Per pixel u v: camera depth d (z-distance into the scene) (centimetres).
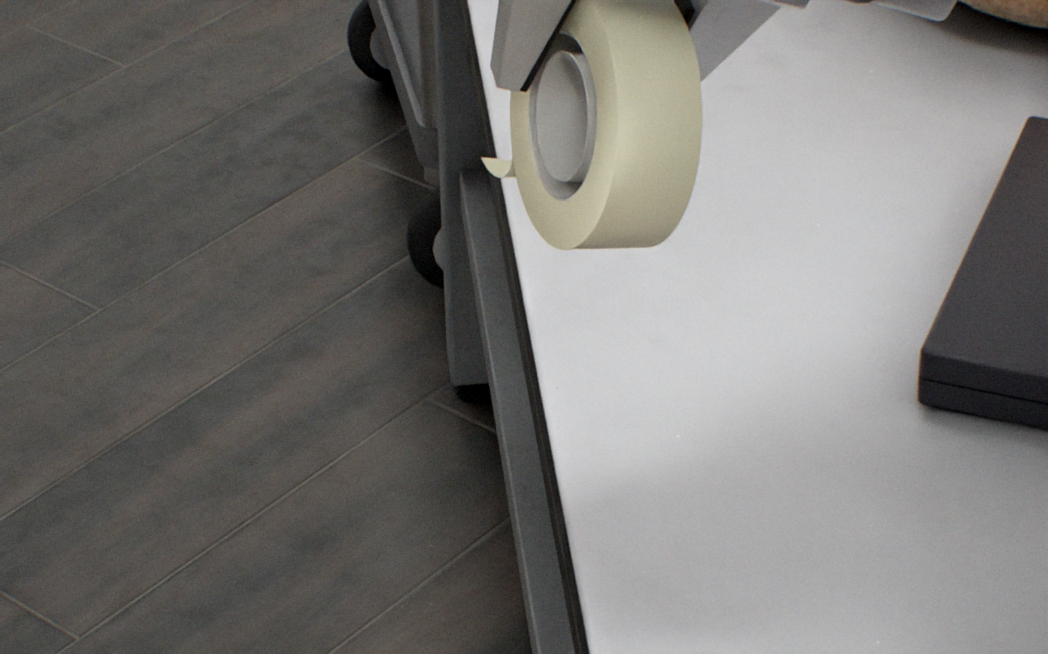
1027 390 71.2
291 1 274.1
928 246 79.8
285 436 211.4
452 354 211.2
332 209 239.7
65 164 247.7
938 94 87.6
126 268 232.4
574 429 72.6
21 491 206.1
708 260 79.4
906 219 81.1
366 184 243.2
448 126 200.3
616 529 68.9
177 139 250.9
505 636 190.8
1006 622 65.4
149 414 214.2
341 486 205.9
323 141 249.9
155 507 204.1
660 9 55.7
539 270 79.2
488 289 188.6
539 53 56.3
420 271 225.6
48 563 198.6
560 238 57.1
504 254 84.3
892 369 74.6
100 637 191.4
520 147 58.9
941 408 73.0
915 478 70.4
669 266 79.2
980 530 68.5
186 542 200.5
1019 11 88.7
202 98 257.4
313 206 240.2
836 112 86.7
